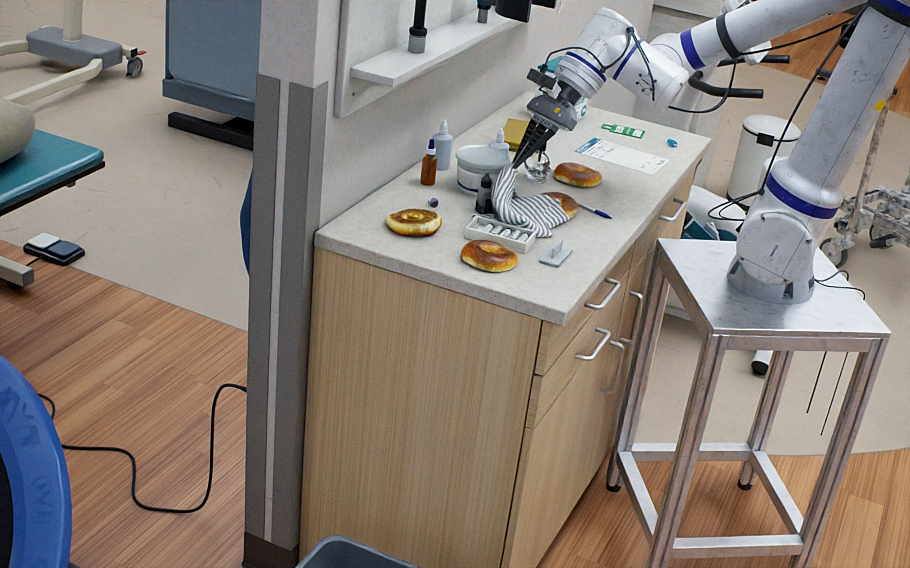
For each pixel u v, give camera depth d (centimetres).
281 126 212.0
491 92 289.5
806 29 796.6
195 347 345.8
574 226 237.0
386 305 221.5
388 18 220.8
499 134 251.3
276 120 211.5
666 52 231.6
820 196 220.5
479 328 214.2
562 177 256.2
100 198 429.5
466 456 227.6
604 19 228.1
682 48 235.8
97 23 626.2
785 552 272.7
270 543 258.3
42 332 343.0
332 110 215.0
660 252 271.5
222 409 319.2
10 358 328.6
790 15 224.4
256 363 237.8
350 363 231.1
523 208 237.5
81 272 378.2
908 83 705.3
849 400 255.1
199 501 283.4
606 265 223.2
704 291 251.8
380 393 230.8
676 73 226.9
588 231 235.6
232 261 396.8
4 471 196.4
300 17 201.0
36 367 326.2
